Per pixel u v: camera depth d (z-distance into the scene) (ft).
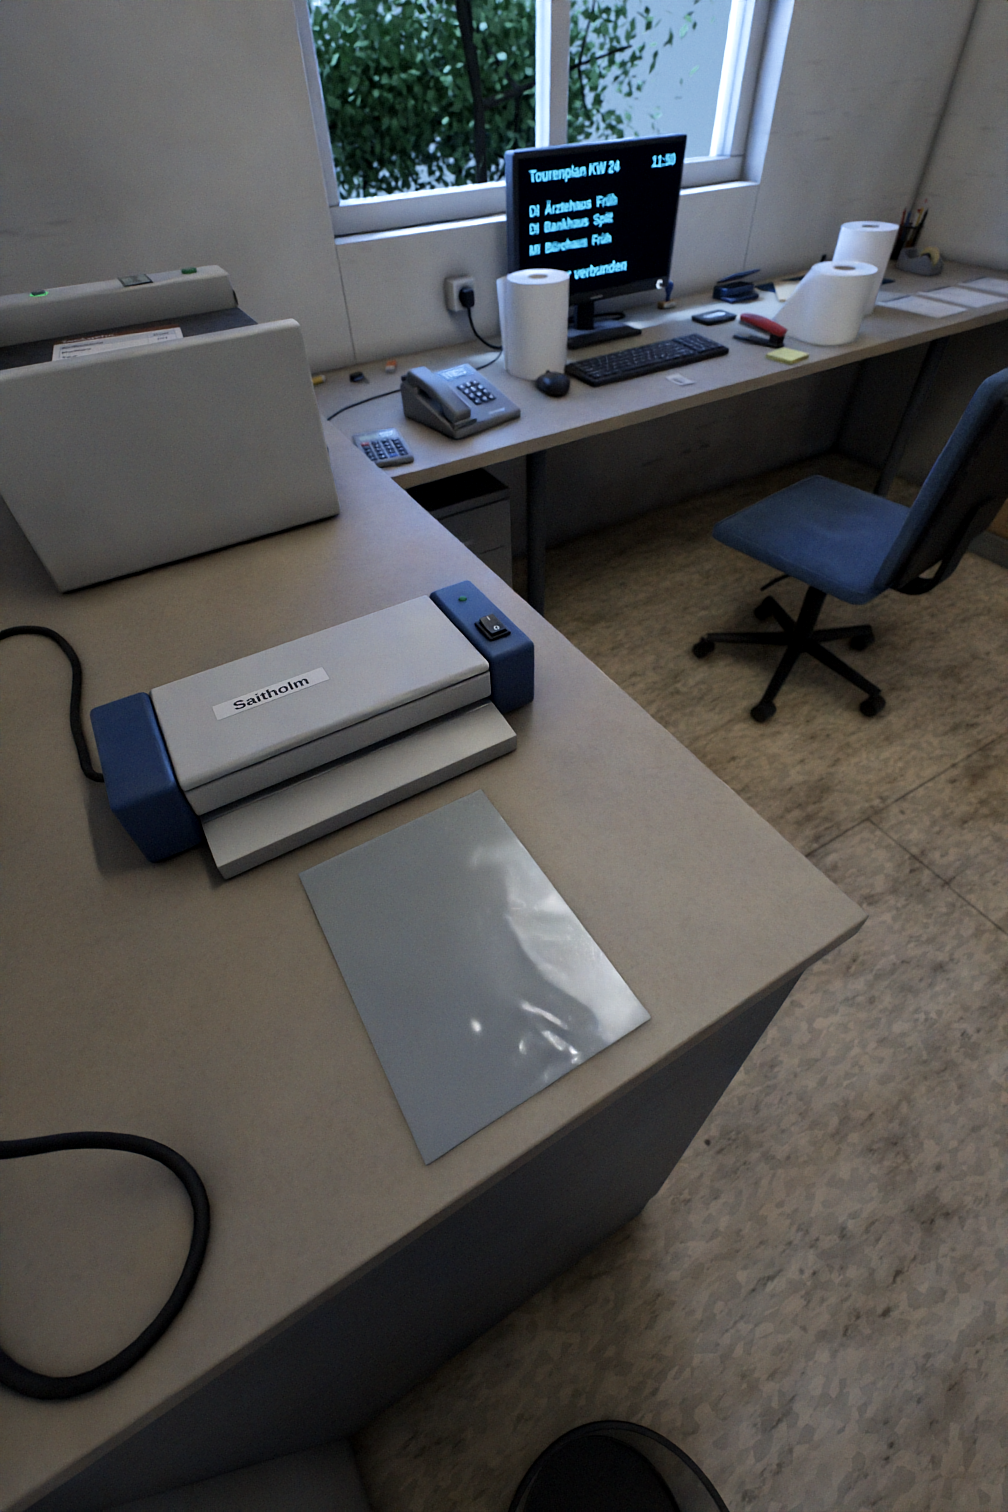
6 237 4.354
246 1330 1.034
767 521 5.534
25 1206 1.157
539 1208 1.710
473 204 5.847
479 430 4.754
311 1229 1.121
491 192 5.860
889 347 5.925
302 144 4.813
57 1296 1.070
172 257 4.833
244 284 5.146
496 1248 1.758
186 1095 1.273
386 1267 1.222
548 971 1.414
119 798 1.481
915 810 5.353
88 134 4.258
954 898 4.801
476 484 5.218
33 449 2.159
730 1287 3.346
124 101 4.249
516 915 1.514
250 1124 1.234
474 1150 1.194
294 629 2.299
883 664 6.598
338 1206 1.142
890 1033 4.169
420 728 1.820
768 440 9.190
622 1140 1.713
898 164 7.496
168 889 1.591
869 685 5.985
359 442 4.561
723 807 1.708
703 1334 3.228
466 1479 2.926
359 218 5.489
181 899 1.571
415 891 1.556
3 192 4.226
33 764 1.892
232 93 4.473
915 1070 4.016
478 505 5.111
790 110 6.484
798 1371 3.128
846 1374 3.116
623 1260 3.434
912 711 6.131
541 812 1.716
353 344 5.796
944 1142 3.752
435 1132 1.216
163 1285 1.076
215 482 2.500
